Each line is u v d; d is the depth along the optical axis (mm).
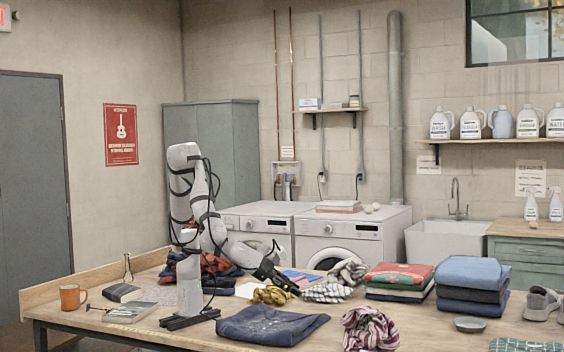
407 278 2397
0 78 3957
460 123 4340
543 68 4167
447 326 2104
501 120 4169
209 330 2142
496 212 4407
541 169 4228
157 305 2424
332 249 4109
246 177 5177
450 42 4465
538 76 4187
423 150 4637
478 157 4437
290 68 5151
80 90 4587
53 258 4358
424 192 4662
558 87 4131
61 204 4419
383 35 4716
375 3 4726
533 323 2107
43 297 2547
